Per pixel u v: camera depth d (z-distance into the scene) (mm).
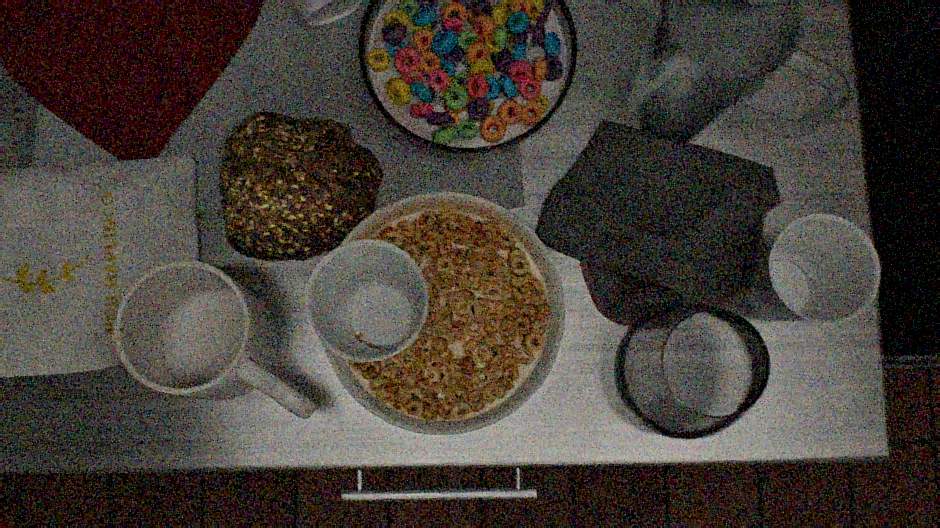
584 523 1474
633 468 1489
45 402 636
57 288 648
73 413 635
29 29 677
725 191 629
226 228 637
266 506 1480
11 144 668
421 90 611
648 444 630
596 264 643
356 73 676
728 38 681
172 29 680
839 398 635
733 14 684
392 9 636
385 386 591
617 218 628
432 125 623
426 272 603
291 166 623
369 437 631
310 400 574
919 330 1160
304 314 646
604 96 673
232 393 607
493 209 598
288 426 633
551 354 580
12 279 648
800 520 1474
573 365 640
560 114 671
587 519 1475
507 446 630
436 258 603
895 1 1098
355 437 631
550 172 664
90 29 663
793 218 657
